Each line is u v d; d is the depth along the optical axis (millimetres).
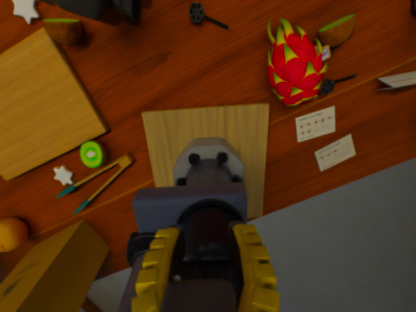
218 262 238
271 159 489
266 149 465
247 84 421
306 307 2214
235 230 146
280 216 1718
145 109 442
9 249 522
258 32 384
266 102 435
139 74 414
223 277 220
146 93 429
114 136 467
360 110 442
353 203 1662
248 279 107
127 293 262
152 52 398
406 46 392
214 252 238
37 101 418
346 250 1873
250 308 92
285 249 1870
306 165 495
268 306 92
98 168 500
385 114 445
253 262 117
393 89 424
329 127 455
